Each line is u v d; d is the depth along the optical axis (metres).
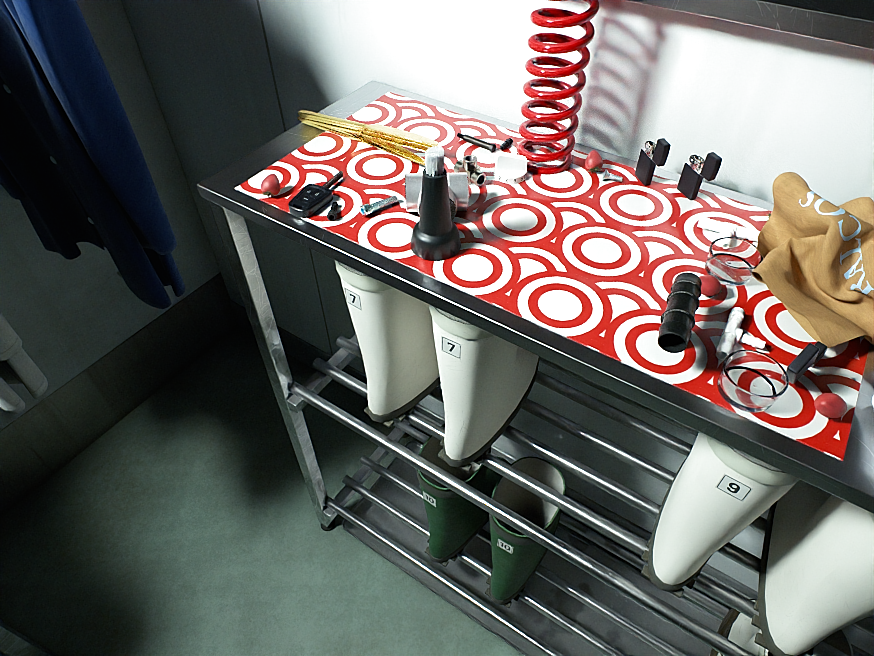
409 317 0.876
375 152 0.841
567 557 0.892
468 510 1.198
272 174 0.757
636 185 0.781
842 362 0.571
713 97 0.735
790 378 0.533
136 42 1.363
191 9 1.182
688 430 1.051
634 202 0.754
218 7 1.135
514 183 0.784
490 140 0.862
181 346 1.862
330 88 1.099
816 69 0.657
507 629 1.253
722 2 0.638
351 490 1.488
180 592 1.434
